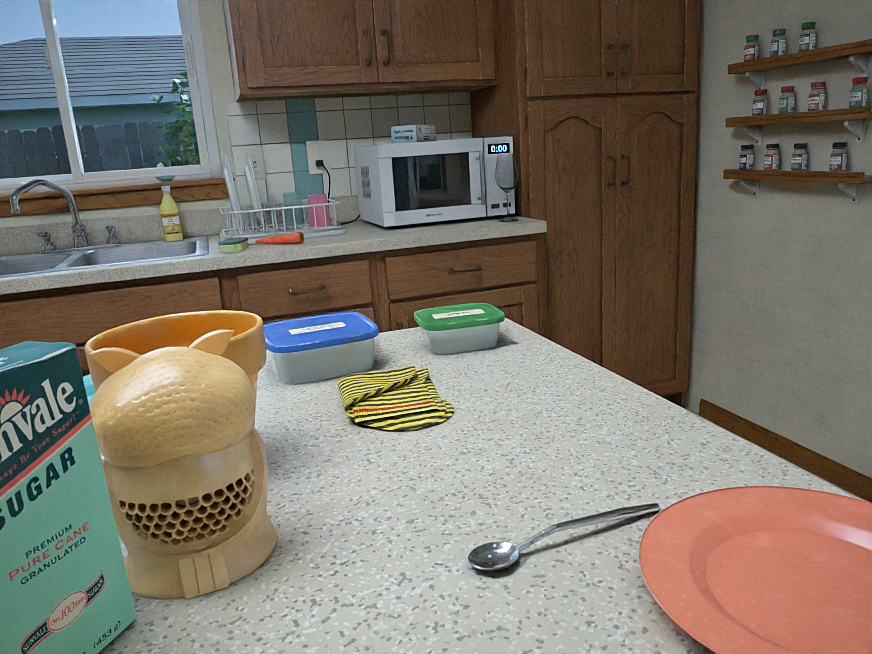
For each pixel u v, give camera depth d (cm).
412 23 225.8
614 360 266.7
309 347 78.5
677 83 247.6
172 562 42.1
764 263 240.4
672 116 250.1
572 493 51.5
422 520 49.1
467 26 232.1
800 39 204.6
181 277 195.4
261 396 76.9
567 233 247.0
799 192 221.6
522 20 225.1
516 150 238.4
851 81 198.0
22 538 32.5
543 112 232.9
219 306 198.9
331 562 44.8
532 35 225.3
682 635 36.1
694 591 37.7
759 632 35.3
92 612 36.6
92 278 183.1
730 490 47.5
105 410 39.4
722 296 263.1
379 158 220.0
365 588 41.9
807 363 228.6
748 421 258.6
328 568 44.1
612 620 37.6
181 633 38.8
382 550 45.7
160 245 232.2
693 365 285.7
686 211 261.8
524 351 87.0
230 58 235.5
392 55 225.8
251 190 218.8
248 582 43.2
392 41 225.7
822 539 42.9
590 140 241.5
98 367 50.9
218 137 243.8
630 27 237.3
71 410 35.5
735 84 240.9
